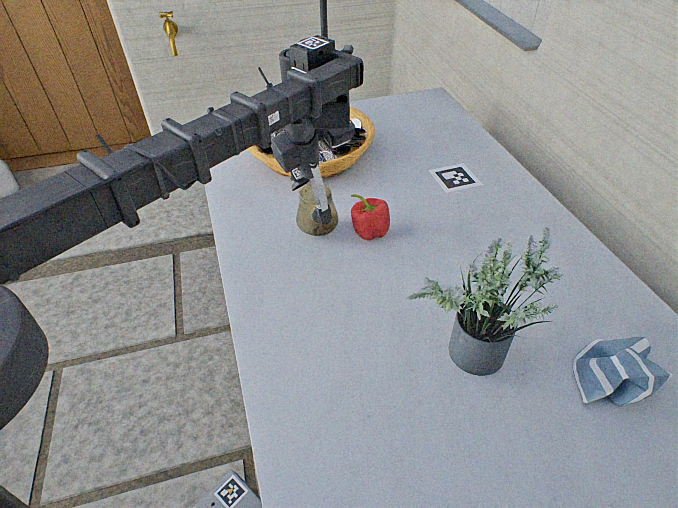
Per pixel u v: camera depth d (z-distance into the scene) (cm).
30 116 242.7
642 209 104.3
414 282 90.3
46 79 233.5
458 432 69.5
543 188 110.8
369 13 208.5
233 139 51.3
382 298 87.5
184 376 160.7
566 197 127.1
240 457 142.0
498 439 68.8
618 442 68.5
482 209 105.6
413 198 108.5
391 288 89.2
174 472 139.1
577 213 124.2
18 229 38.5
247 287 89.6
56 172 246.5
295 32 205.4
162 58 198.3
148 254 203.2
